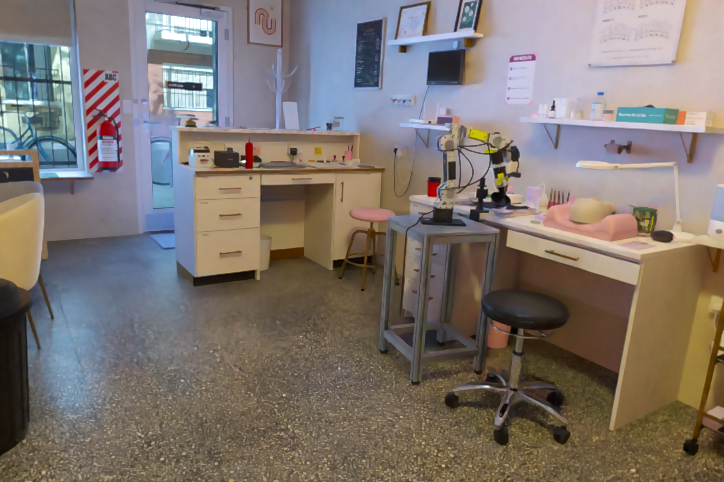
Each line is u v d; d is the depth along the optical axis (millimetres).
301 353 2768
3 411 1840
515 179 3181
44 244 4081
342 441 2054
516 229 2550
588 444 2121
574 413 2341
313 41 4997
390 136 4150
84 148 4639
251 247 3783
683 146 2387
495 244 2495
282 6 5260
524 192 3134
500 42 3184
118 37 4555
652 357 2271
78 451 1912
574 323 2931
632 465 2005
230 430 2084
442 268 2980
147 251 4462
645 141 2525
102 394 2286
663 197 2478
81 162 4737
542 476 1915
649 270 2090
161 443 1982
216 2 4929
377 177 4250
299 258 4503
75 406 2187
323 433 2098
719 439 2205
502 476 1904
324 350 2817
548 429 2209
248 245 3767
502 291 2286
